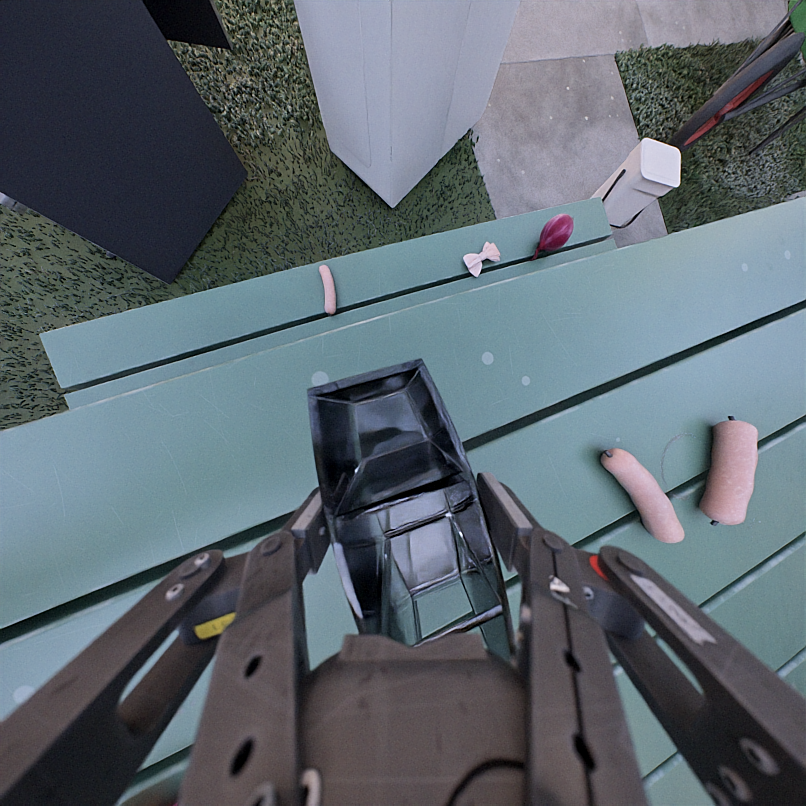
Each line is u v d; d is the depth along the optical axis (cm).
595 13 104.4
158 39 47.2
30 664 12.0
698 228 20.1
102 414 12.6
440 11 48.8
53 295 68.6
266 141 80.1
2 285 67.3
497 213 94.9
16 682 11.9
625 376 21.6
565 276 17.7
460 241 46.8
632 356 18.7
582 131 102.4
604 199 89.8
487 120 94.5
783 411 21.7
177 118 55.7
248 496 13.9
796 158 126.5
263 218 78.2
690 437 19.7
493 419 16.6
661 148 78.9
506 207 95.6
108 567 12.6
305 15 50.3
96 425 12.6
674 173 79.9
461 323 16.2
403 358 15.5
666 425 19.3
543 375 17.3
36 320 68.6
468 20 56.1
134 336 37.1
